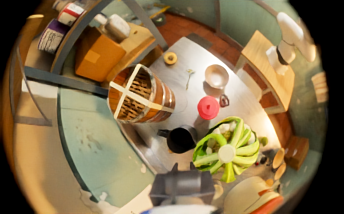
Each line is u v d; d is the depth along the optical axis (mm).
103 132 351
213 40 1214
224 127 274
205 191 90
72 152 180
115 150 336
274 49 209
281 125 733
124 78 335
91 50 323
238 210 135
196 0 708
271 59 273
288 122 644
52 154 111
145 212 66
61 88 260
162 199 95
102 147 296
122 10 1000
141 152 390
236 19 567
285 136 653
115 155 317
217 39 1191
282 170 136
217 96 381
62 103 238
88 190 138
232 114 354
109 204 147
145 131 472
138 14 264
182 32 1393
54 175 78
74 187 109
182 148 383
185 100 423
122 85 347
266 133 280
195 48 423
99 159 250
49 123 145
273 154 203
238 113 345
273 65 276
